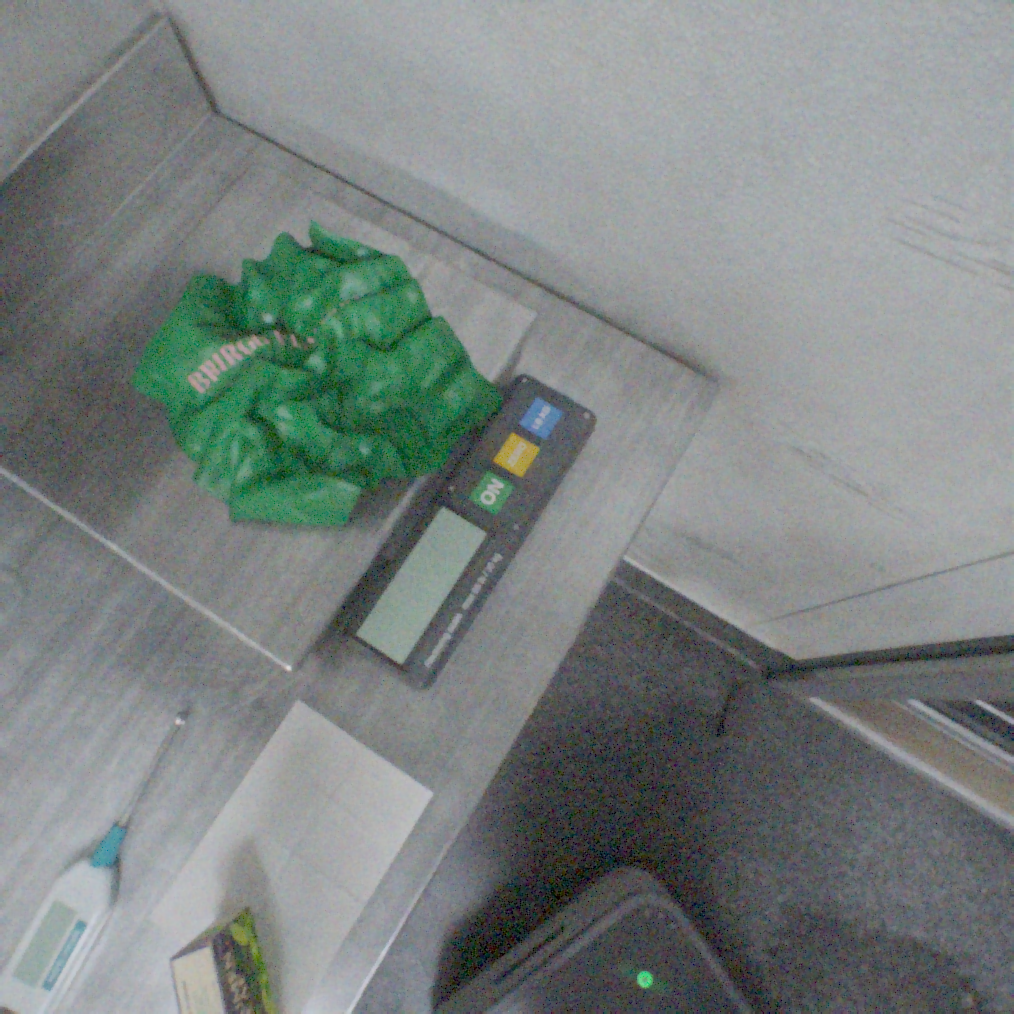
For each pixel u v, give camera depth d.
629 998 0.996
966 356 0.445
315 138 0.661
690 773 1.329
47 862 0.487
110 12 0.593
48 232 0.599
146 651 0.530
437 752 0.508
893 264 0.417
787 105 0.369
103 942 0.472
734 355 0.584
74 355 0.605
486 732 0.512
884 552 0.726
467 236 0.660
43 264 0.611
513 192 0.564
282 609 0.466
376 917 0.476
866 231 0.408
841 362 0.516
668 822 1.303
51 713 0.517
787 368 0.559
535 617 0.537
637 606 1.424
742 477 0.764
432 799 0.499
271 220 0.557
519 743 1.346
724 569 1.051
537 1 0.400
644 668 1.387
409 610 0.499
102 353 0.523
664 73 0.394
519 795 1.319
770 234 0.451
